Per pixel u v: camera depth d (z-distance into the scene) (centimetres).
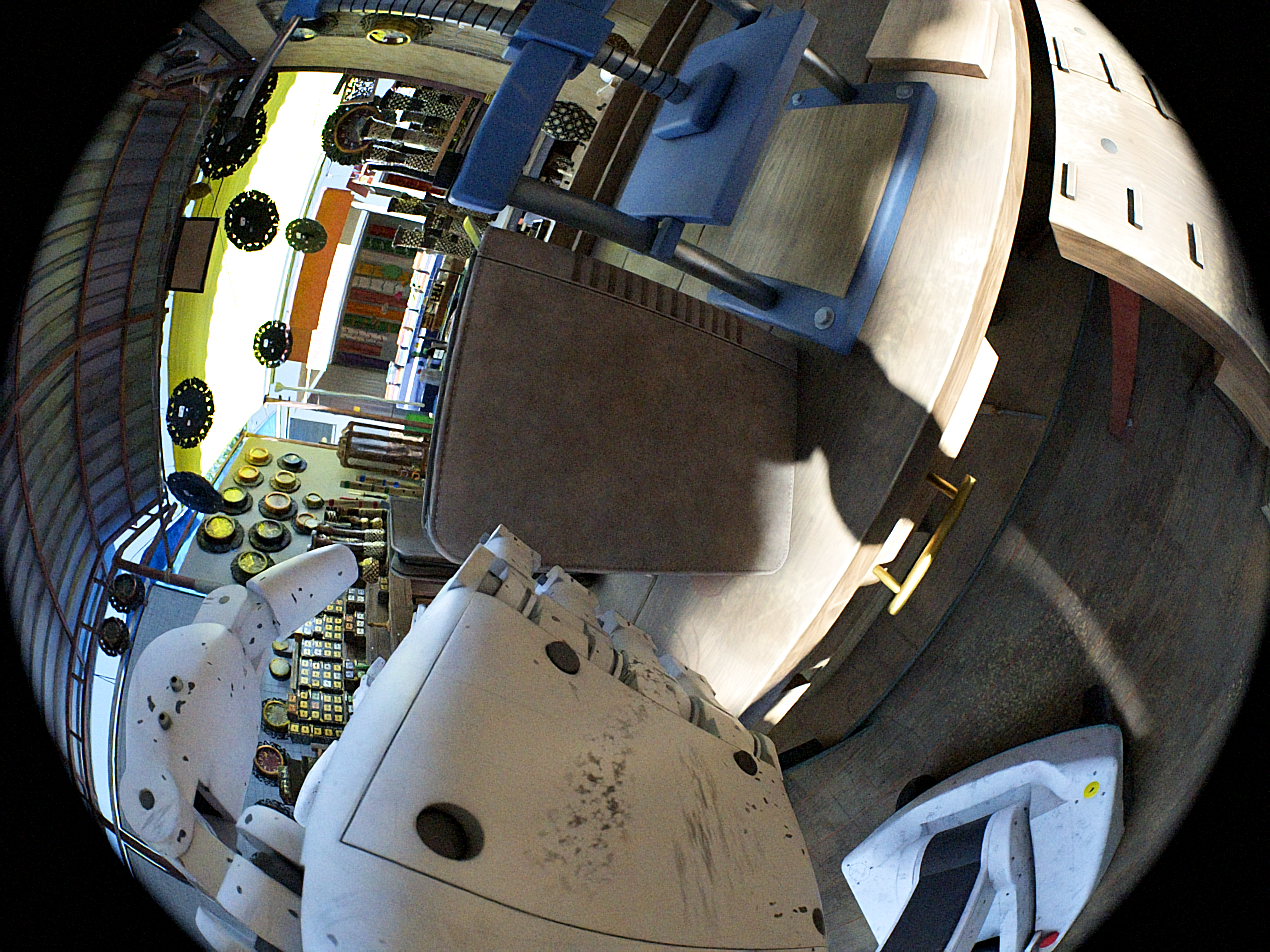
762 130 20.5
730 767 6.7
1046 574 65.7
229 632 5.1
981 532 68.0
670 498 26.9
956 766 71.1
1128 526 49.3
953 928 21.0
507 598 7.5
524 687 5.1
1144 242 10.4
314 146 301.2
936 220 23.7
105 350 124.8
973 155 20.0
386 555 289.9
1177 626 31.8
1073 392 63.2
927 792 57.0
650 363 26.5
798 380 34.0
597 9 16.5
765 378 31.9
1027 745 44.7
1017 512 74.1
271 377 448.6
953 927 21.2
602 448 24.6
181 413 159.2
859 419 29.0
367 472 431.1
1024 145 17.7
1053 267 54.1
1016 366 63.6
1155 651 35.9
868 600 41.0
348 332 865.3
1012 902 21.2
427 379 245.0
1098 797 21.9
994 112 17.2
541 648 6.2
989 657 73.2
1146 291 12.9
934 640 86.1
